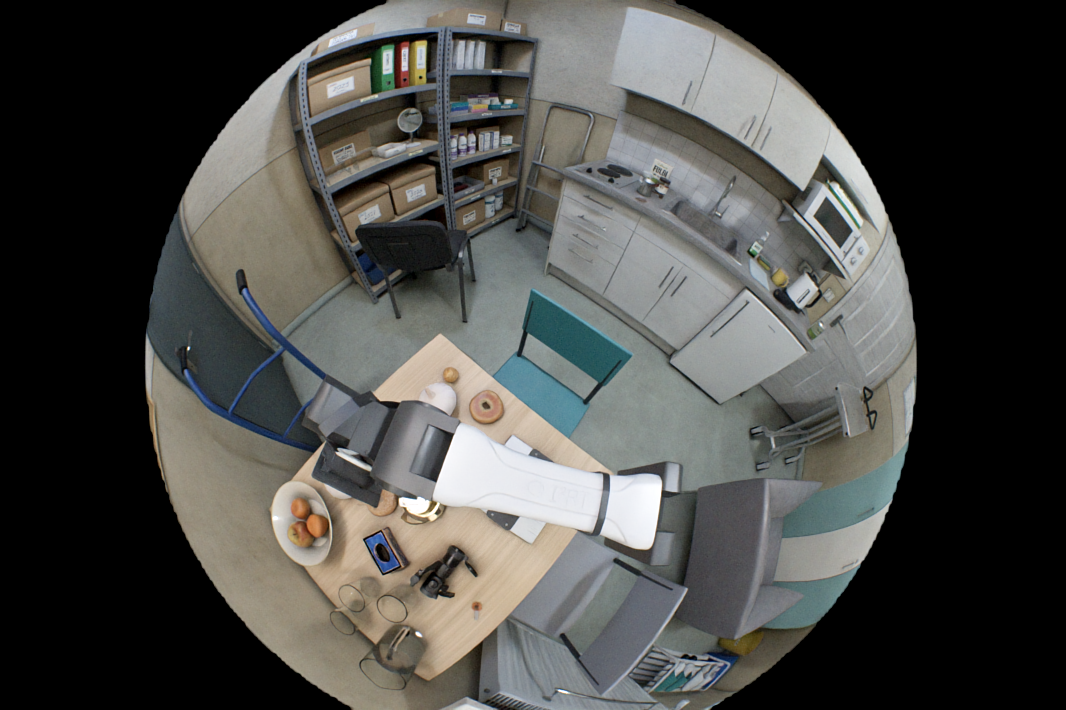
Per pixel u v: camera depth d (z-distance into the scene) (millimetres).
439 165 1381
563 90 1158
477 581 435
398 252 1034
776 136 463
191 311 343
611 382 1573
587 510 163
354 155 958
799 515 828
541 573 461
